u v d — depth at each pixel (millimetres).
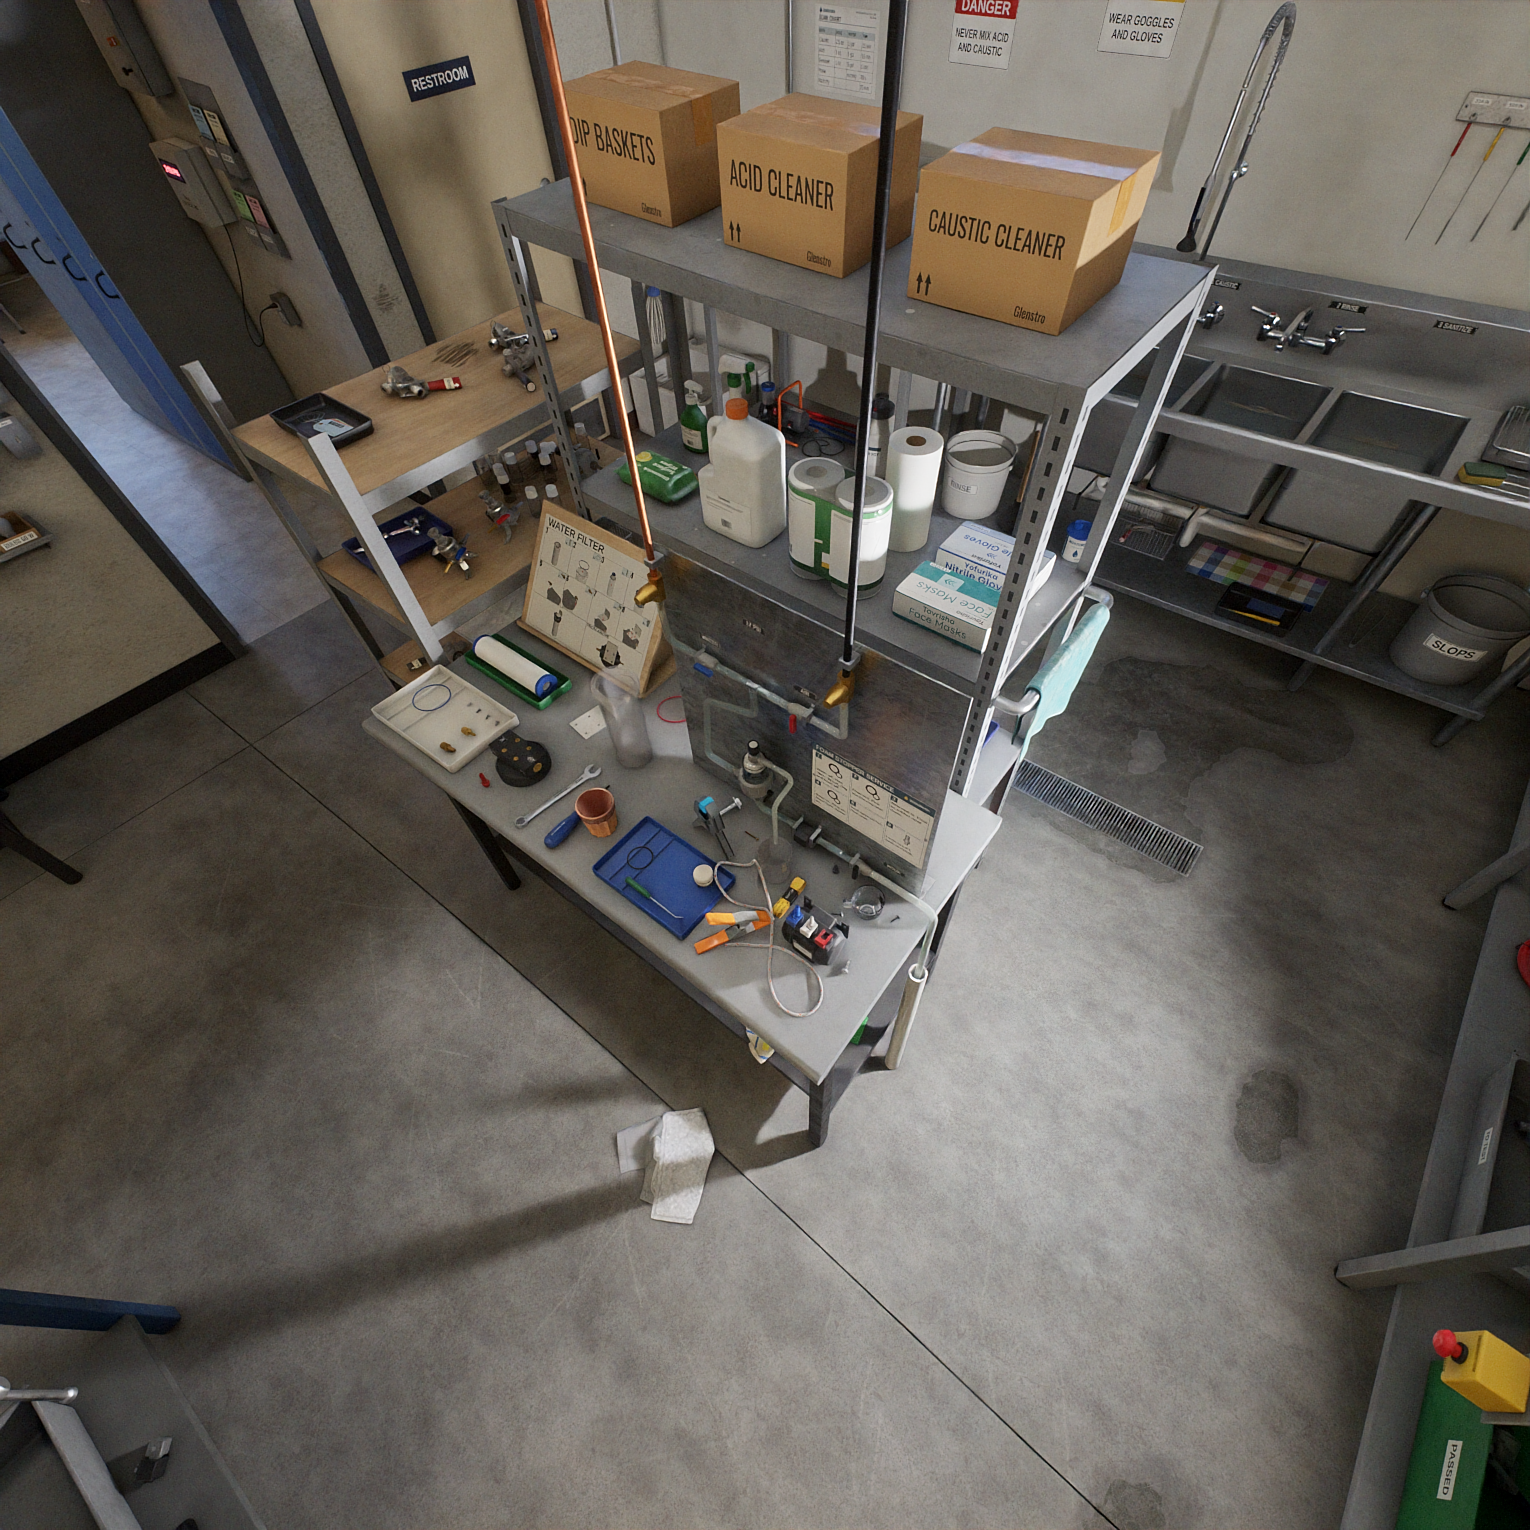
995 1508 1692
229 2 2438
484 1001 2373
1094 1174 2056
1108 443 2883
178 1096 2241
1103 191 1001
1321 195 2570
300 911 2585
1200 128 2643
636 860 1622
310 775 2939
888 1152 2090
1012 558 1234
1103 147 1100
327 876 2664
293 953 2493
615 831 1673
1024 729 2089
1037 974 2385
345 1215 2044
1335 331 2655
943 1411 1782
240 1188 2093
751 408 4153
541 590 2018
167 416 4240
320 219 2858
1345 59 2365
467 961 2455
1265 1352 1842
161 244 3492
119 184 3311
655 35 3546
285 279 3394
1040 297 1087
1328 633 2861
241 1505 1578
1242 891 2551
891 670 1123
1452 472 2412
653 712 1890
